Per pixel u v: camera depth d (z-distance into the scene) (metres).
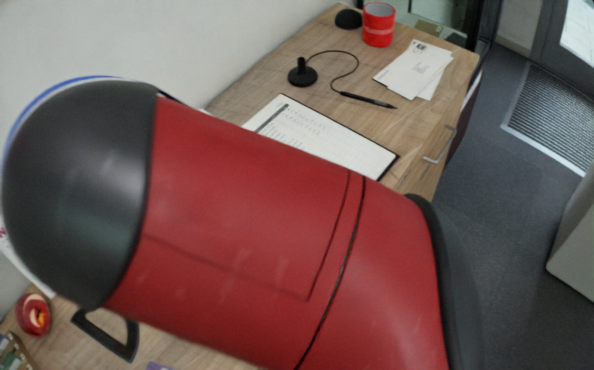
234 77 0.966
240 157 0.132
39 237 0.114
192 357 0.595
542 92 2.200
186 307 0.124
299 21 1.068
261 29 0.956
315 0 1.078
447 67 0.946
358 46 1.007
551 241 1.636
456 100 0.977
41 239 0.114
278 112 0.869
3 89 0.482
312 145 0.810
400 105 0.874
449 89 0.898
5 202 0.115
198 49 0.820
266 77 0.955
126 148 0.118
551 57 2.265
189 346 0.605
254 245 0.120
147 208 0.119
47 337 0.612
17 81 0.501
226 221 0.121
